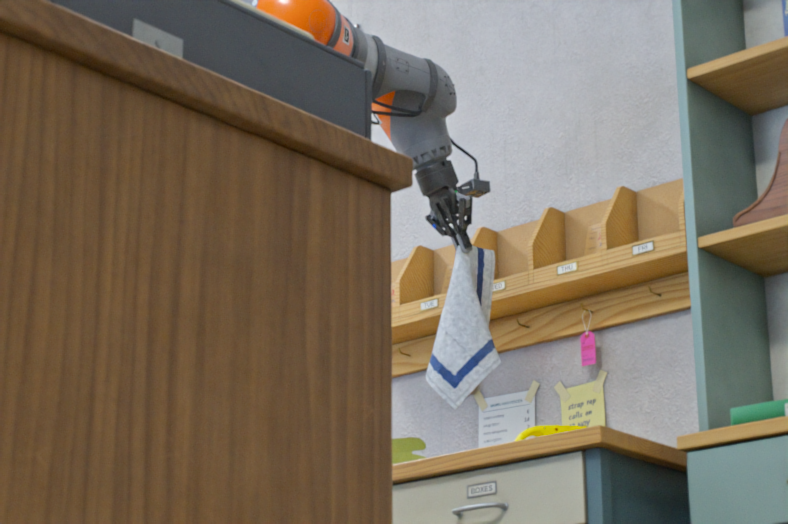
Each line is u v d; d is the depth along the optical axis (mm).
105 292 1469
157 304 1512
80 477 1405
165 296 1521
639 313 3426
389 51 3136
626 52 3637
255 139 1655
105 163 1502
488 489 3003
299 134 1675
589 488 2870
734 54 3142
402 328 3729
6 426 1361
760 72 3175
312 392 1637
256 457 1562
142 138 1542
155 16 1628
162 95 1573
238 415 1557
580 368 3514
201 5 1679
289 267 1652
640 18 3634
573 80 3715
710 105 3248
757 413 2892
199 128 1600
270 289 1625
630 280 3426
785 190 3068
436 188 3227
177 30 1646
